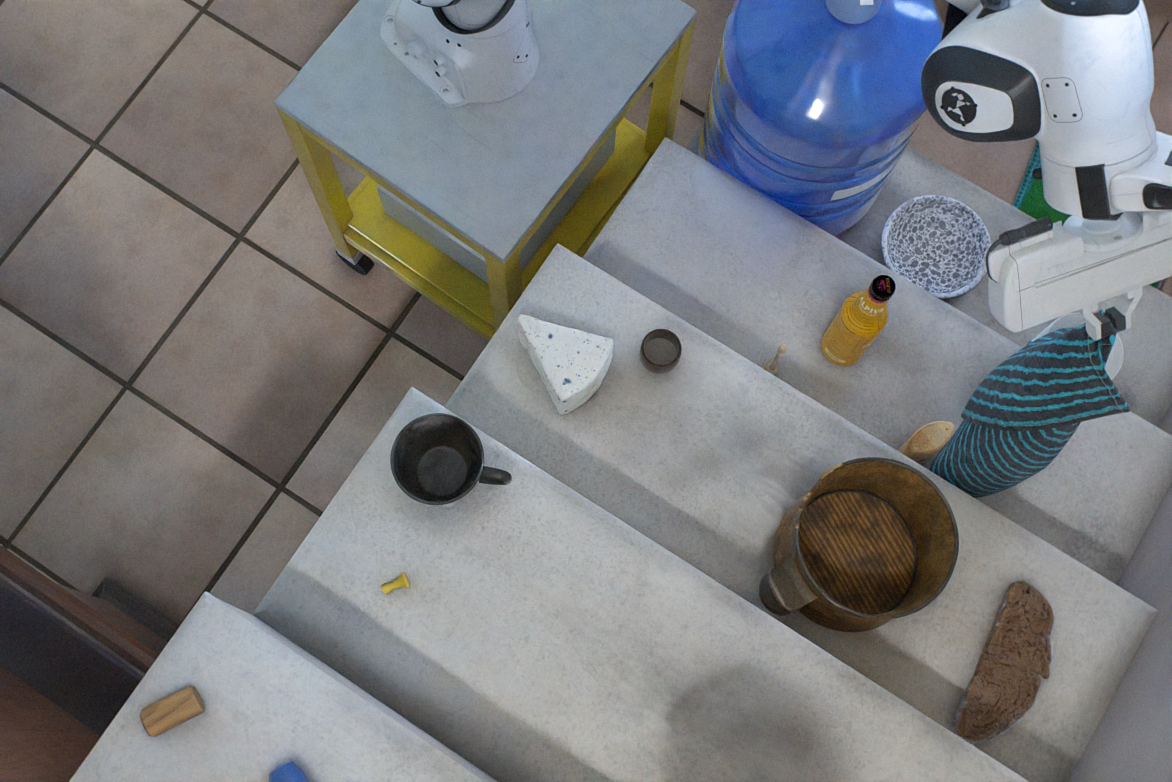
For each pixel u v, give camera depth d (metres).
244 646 1.069
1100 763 1.343
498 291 1.921
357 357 2.405
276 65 2.552
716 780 1.216
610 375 1.498
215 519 2.329
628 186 2.269
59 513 2.330
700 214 1.739
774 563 1.440
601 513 1.282
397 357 2.405
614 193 2.252
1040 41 1.026
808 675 1.240
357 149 1.813
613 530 1.274
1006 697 1.399
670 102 2.074
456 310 2.211
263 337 2.414
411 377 2.396
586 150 1.815
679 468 1.471
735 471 1.471
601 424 1.484
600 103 1.833
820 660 1.244
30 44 2.561
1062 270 1.134
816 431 1.483
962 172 2.139
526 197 1.797
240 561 2.310
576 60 1.849
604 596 1.258
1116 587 1.447
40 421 2.372
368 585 1.259
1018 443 1.387
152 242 2.459
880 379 1.684
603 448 1.477
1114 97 1.021
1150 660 1.379
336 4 2.586
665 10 1.870
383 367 2.401
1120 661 1.420
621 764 1.219
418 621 1.251
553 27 1.862
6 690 1.285
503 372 1.498
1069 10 1.002
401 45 1.844
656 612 1.254
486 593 1.258
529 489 1.284
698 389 1.494
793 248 1.728
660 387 1.495
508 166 1.808
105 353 2.404
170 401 2.382
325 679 1.069
